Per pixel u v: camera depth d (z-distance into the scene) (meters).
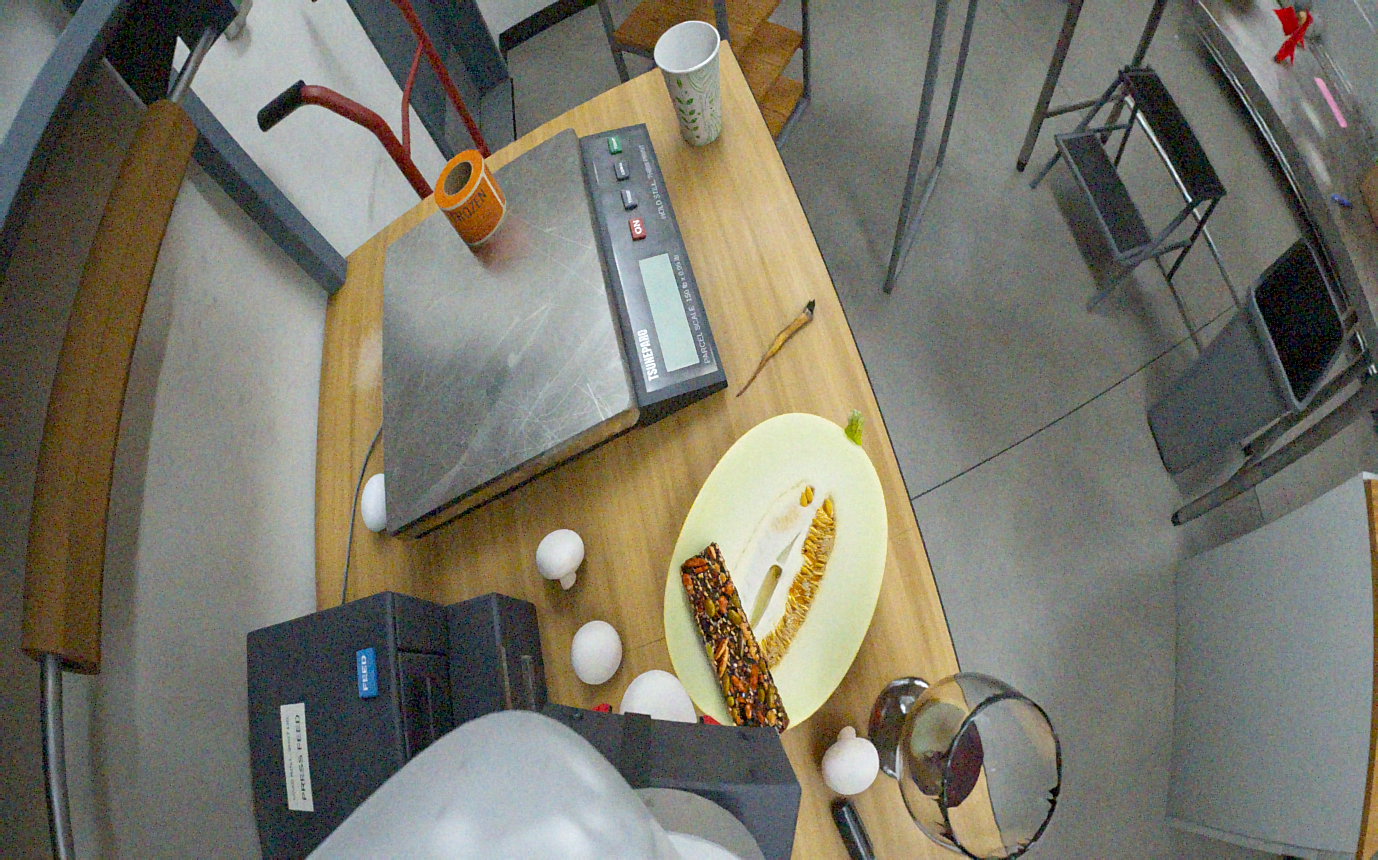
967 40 1.163
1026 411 1.316
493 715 0.086
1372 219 0.340
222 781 0.331
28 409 0.179
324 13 0.776
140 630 0.284
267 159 0.596
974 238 1.501
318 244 0.644
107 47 0.223
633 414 0.471
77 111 0.225
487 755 0.072
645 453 0.516
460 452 0.486
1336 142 0.404
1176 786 0.868
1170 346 1.249
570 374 0.484
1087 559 1.161
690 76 0.522
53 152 0.183
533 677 0.437
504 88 2.186
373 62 0.977
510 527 0.522
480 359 0.513
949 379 1.393
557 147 0.582
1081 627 1.116
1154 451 1.182
